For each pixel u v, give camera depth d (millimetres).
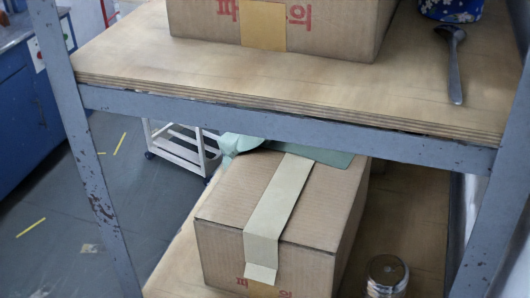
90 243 2033
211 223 643
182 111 441
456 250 798
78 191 2310
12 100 2075
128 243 2030
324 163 726
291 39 458
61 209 2209
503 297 436
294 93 405
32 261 1952
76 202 2246
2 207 2227
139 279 1873
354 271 745
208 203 667
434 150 378
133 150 2567
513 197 376
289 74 432
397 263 616
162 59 467
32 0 417
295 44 459
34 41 2141
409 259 759
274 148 760
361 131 390
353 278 734
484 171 373
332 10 425
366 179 778
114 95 457
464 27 512
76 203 2240
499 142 355
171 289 728
